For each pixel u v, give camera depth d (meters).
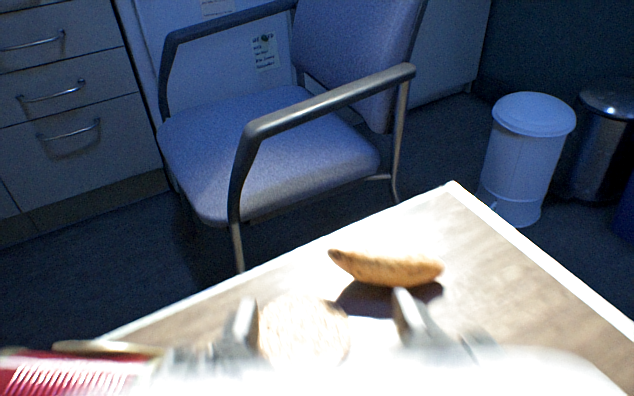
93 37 1.289
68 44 1.268
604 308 0.448
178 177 1.095
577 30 1.683
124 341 0.434
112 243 1.567
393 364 0.170
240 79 1.554
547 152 1.369
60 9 1.214
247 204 0.992
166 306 1.369
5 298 1.409
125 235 1.594
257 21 1.470
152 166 1.605
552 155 1.385
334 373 0.176
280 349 0.415
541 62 1.859
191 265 1.484
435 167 1.819
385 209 1.649
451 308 0.450
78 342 1.288
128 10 1.268
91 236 1.595
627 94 1.428
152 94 1.432
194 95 1.504
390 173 1.149
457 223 0.536
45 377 0.317
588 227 1.553
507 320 0.438
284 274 0.488
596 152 1.500
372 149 1.145
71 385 0.312
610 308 0.448
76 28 1.256
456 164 1.829
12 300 1.403
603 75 1.658
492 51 2.054
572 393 0.064
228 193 0.915
